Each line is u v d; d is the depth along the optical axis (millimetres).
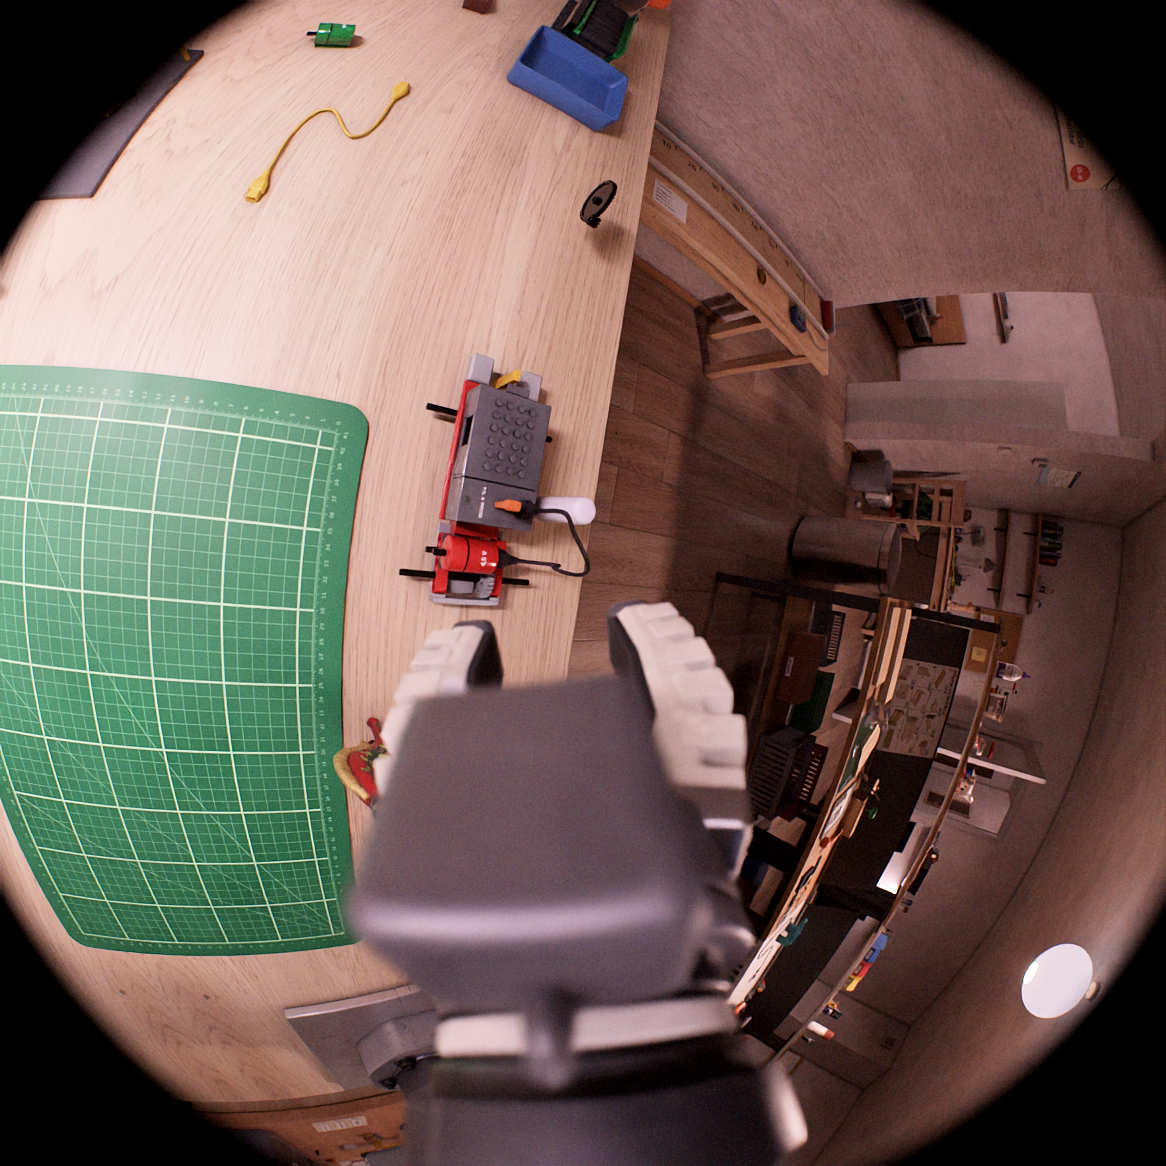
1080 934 669
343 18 103
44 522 108
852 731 1212
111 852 130
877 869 1439
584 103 241
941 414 2019
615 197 314
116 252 98
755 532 1923
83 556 130
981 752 1154
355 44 126
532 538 325
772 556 2062
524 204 264
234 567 196
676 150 660
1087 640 2000
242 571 200
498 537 295
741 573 1892
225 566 192
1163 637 938
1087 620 2018
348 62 133
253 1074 158
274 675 218
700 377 1540
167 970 138
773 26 280
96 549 136
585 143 280
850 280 1031
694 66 434
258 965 198
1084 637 2029
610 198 237
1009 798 3814
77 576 128
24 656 99
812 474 2269
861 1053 1994
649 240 1116
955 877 2543
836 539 1953
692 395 1523
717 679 90
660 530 1513
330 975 242
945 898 2543
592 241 309
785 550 2148
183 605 177
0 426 72
